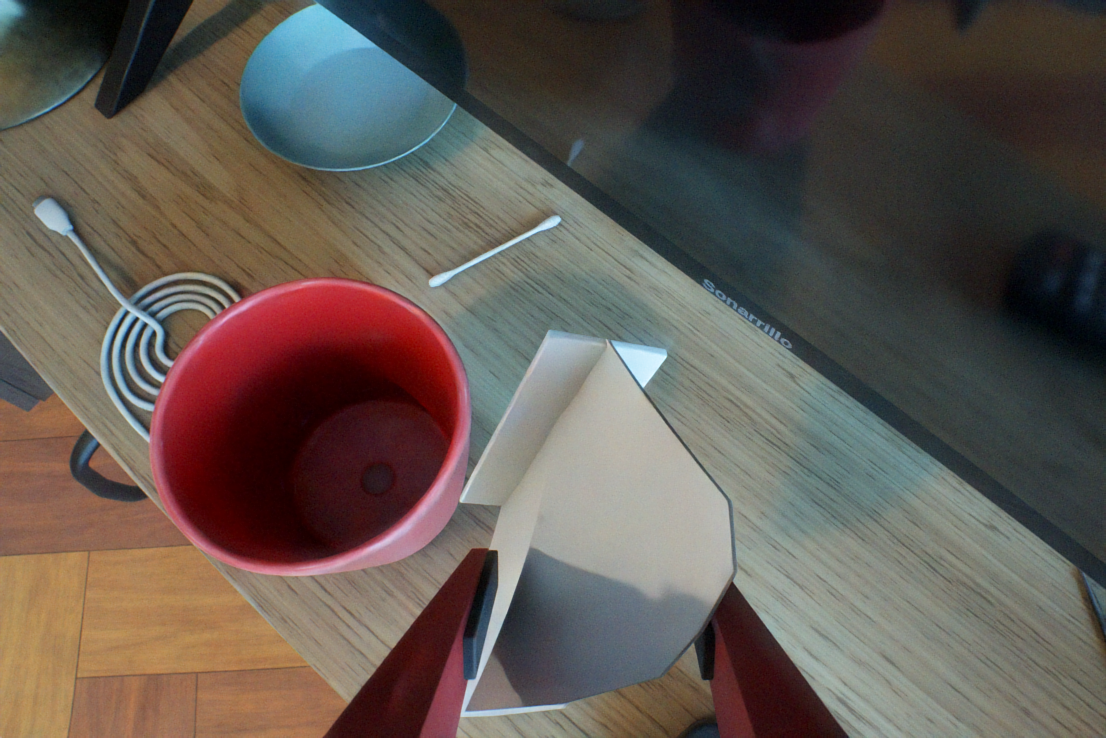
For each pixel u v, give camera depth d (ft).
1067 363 0.704
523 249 1.338
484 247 1.337
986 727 1.081
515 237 1.346
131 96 1.420
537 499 0.632
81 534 2.797
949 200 0.659
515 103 1.051
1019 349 0.736
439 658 0.387
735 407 1.244
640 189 0.995
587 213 1.367
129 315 1.261
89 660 2.640
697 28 0.711
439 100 1.410
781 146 0.753
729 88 0.742
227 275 1.304
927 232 0.705
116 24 1.469
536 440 0.627
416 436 1.185
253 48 1.482
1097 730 1.081
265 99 1.389
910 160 0.655
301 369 1.082
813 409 1.247
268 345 1.008
